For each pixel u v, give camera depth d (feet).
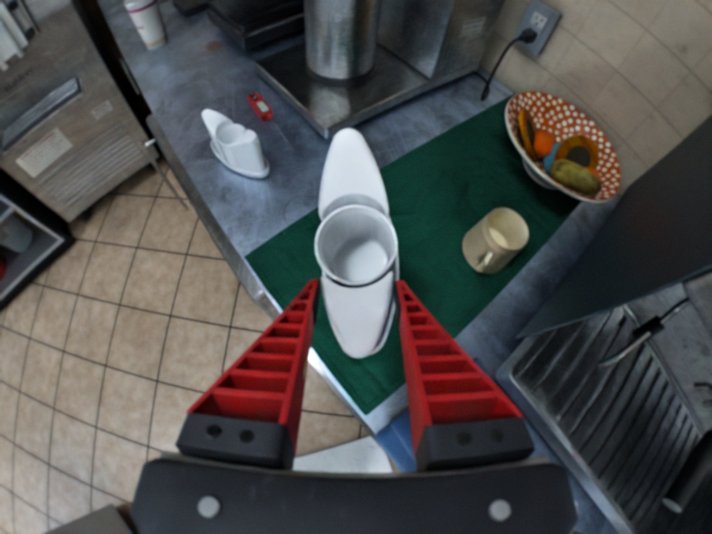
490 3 1.594
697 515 0.854
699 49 0.943
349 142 0.585
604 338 1.198
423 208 1.769
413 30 1.796
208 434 0.274
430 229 1.723
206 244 4.694
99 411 3.594
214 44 2.230
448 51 1.817
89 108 3.143
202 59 2.148
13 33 1.589
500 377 1.172
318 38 1.589
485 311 1.587
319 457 3.739
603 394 1.105
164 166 5.155
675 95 1.237
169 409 3.777
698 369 0.984
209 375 4.019
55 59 2.299
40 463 3.067
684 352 1.036
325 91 1.878
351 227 0.750
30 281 4.104
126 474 3.326
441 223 1.744
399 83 1.964
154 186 4.992
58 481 3.035
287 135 1.887
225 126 1.612
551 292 1.659
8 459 2.920
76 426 3.438
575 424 1.131
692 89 1.119
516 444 0.270
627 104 1.560
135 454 3.463
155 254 4.557
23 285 4.009
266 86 2.046
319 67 1.786
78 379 3.704
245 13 2.025
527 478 0.229
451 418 0.348
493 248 1.458
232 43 2.242
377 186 0.606
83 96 2.949
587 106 1.827
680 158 1.074
